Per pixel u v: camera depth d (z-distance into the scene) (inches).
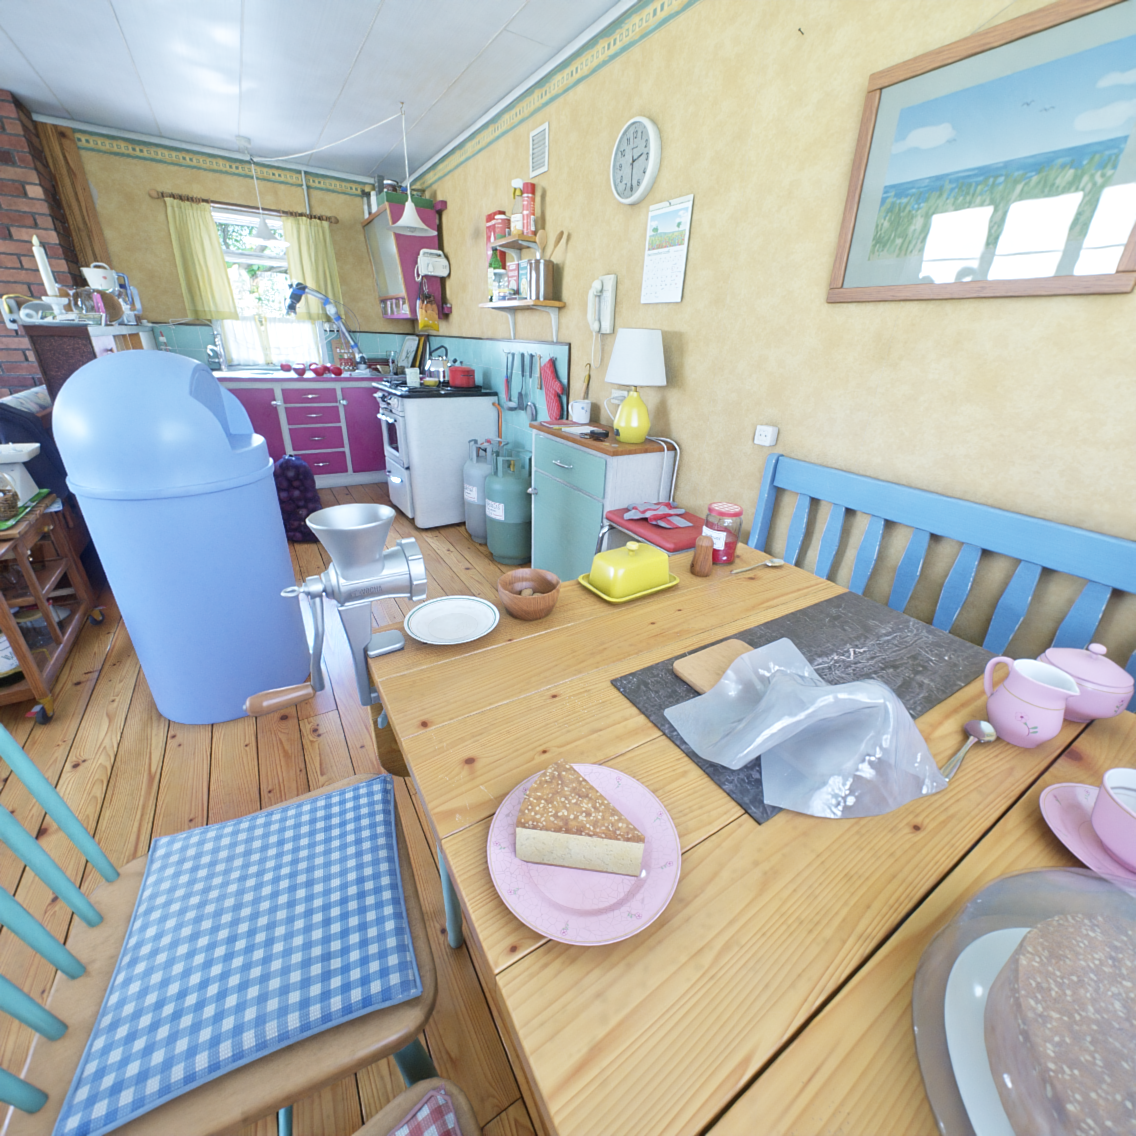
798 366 53.94
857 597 34.40
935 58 38.22
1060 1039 10.55
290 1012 20.53
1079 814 18.50
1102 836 16.89
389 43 77.11
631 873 15.62
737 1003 12.96
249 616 58.39
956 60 37.31
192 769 54.17
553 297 92.15
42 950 20.96
